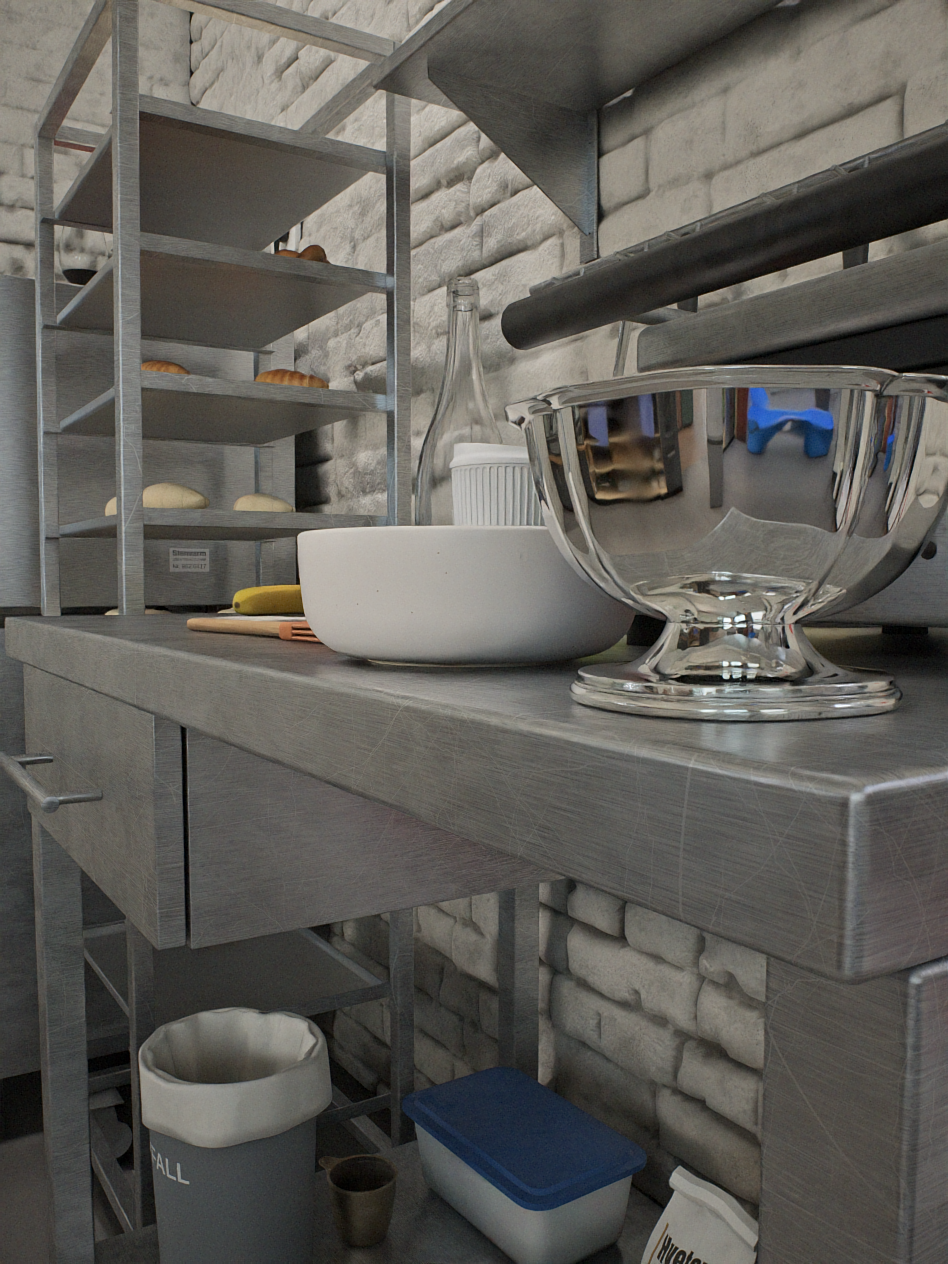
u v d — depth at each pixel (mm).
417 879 721
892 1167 207
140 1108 1201
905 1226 206
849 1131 216
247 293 1371
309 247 1315
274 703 426
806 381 248
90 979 1755
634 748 240
